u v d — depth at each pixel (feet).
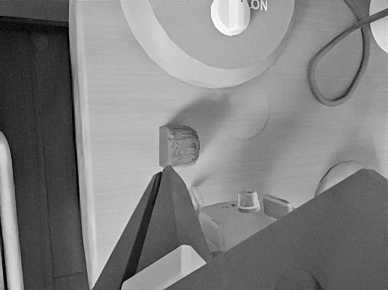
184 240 0.292
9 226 1.510
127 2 0.601
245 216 0.612
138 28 0.615
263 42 0.701
